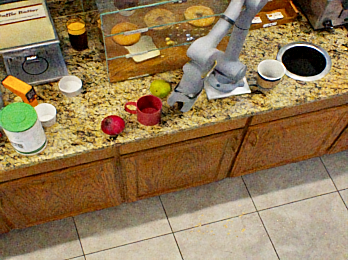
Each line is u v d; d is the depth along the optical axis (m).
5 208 2.244
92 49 2.089
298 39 2.143
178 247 2.652
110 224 2.696
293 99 2.012
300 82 2.048
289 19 2.156
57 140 1.902
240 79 1.936
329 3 1.982
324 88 2.039
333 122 2.377
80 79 2.024
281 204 2.773
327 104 2.153
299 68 2.531
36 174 2.052
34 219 2.468
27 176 2.047
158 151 2.127
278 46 2.124
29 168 1.950
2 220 2.385
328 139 2.549
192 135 2.073
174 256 2.631
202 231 2.694
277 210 2.757
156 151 2.123
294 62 2.480
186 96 1.804
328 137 2.528
